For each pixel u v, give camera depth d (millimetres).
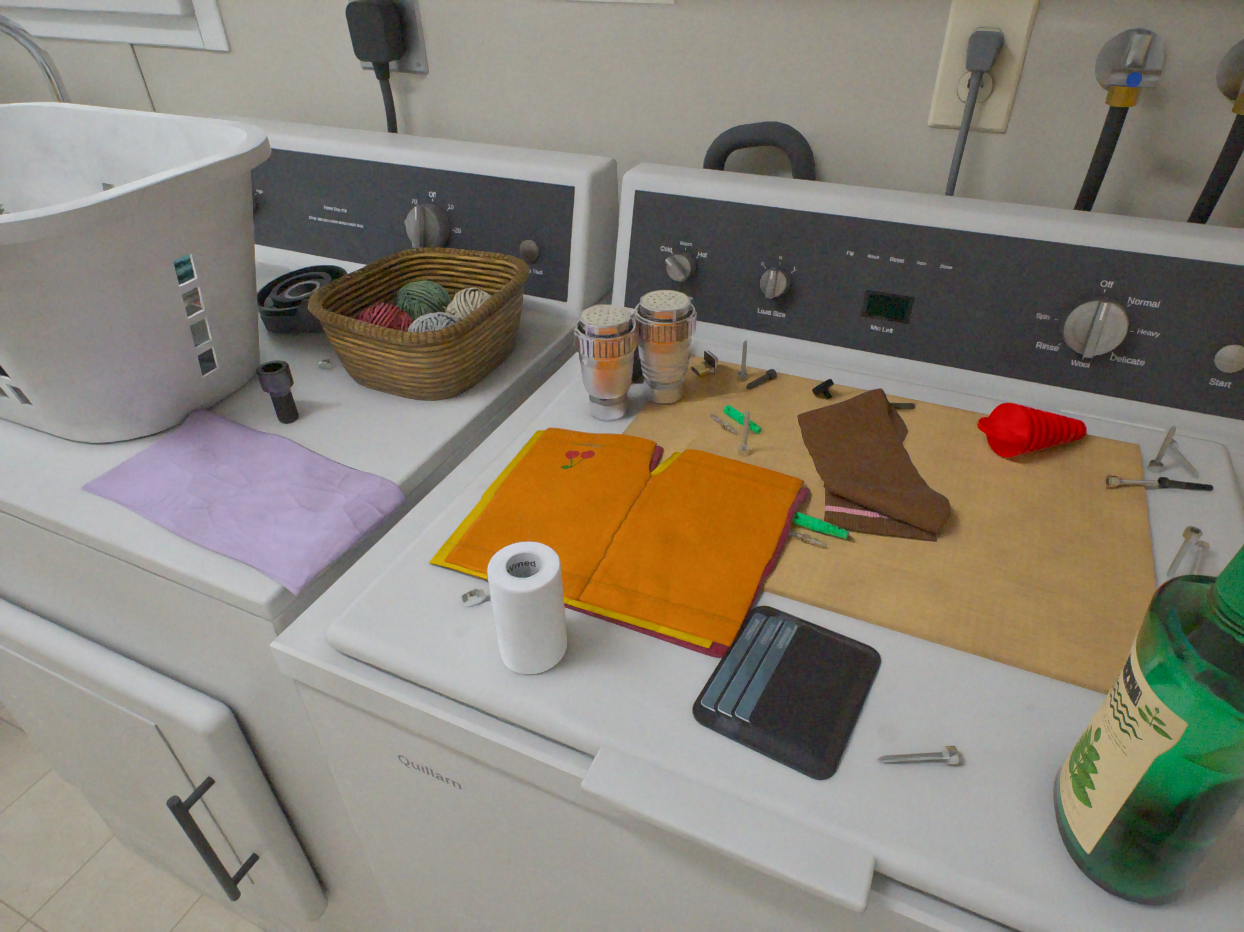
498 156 957
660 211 890
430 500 683
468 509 631
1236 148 699
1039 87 783
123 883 1326
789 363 813
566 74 983
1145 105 756
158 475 716
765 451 680
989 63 767
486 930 712
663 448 687
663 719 469
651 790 436
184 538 649
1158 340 732
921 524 585
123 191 623
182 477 713
